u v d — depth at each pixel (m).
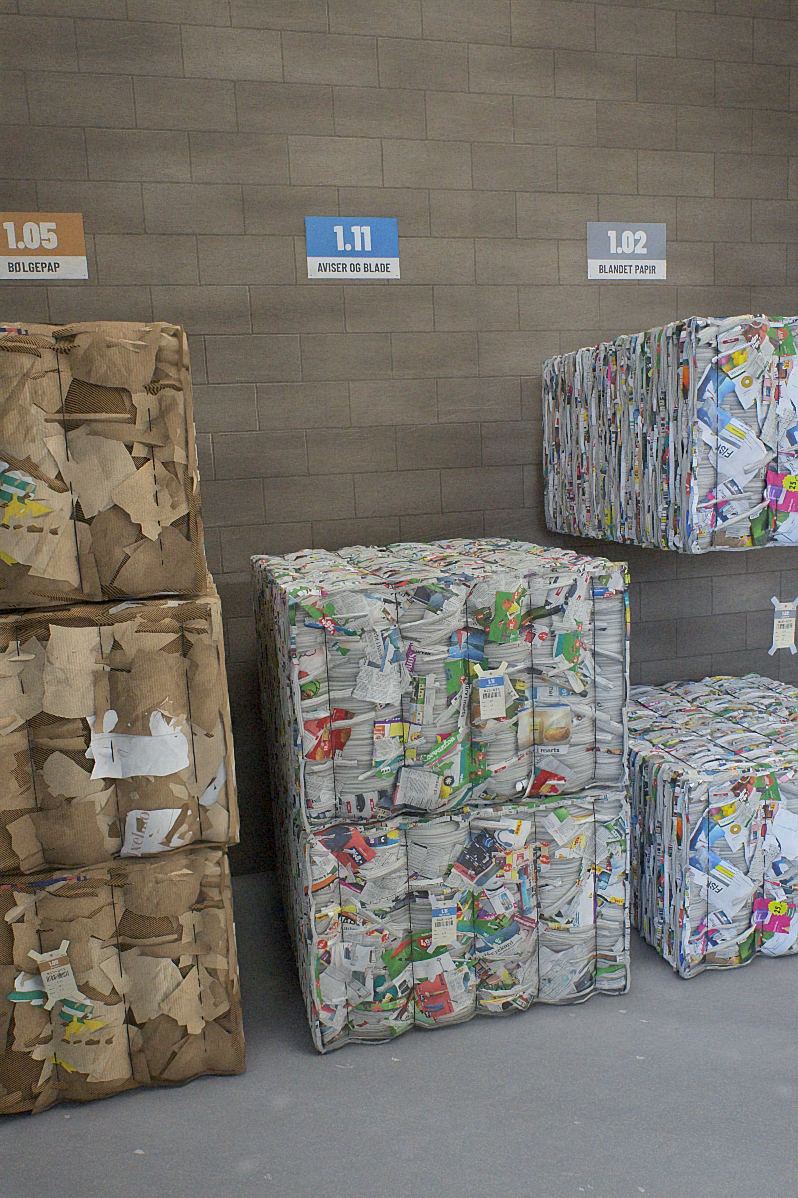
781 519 2.895
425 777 2.707
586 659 2.805
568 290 4.024
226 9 3.508
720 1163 2.285
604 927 2.969
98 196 3.494
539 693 2.797
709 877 3.067
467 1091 2.595
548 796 2.871
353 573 2.822
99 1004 2.557
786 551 4.507
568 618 2.743
